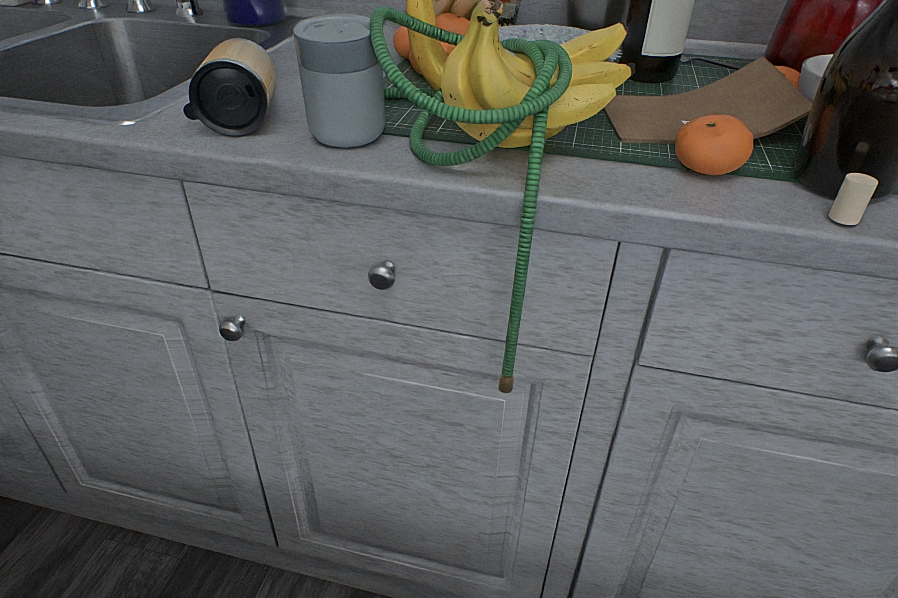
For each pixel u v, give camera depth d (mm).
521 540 921
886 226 528
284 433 917
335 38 575
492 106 554
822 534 759
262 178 621
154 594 1167
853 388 624
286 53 924
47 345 924
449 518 934
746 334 618
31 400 1027
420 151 610
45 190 736
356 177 594
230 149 630
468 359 730
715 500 769
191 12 1086
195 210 698
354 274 696
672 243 554
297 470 976
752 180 597
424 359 748
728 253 547
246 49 662
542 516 874
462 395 769
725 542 812
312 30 592
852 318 579
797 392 649
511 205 571
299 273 715
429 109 533
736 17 968
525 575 974
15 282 853
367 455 891
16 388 1016
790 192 577
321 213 657
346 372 797
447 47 803
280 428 908
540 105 537
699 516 794
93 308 859
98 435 1042
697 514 793
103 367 922
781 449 699
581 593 965
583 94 583
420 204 594
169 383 905
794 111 646
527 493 852
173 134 659
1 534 1260
